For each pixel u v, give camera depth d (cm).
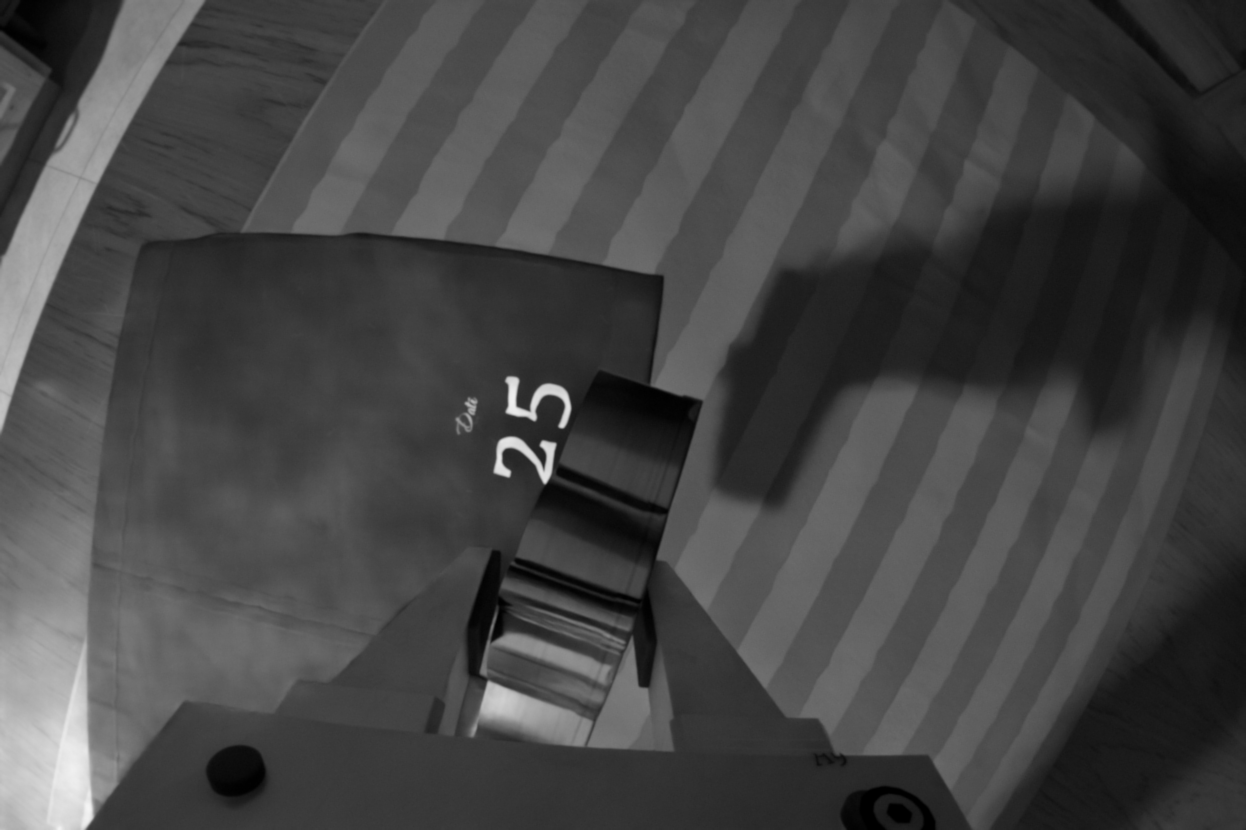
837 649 25.0
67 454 23.4
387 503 23.7
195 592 24.1
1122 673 25.6
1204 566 24.8
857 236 22.4
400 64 21.1
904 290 22.7
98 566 23.9
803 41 21.0
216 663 24.6
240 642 24.5
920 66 21.0
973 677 25.3
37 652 24.8
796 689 25.3
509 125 21.6
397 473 23.5
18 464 23.4
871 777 6.1
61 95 84.6
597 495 12.0
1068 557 24.5
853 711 25.5
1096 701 25.8
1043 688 25.5
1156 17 27.8
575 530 11.4
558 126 21.7
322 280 22.3
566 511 11.6
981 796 26.3
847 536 24.3
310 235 22.1
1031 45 20.7
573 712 12.8
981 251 22.4
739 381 23.3
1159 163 21.4
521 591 10.9
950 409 23.5
